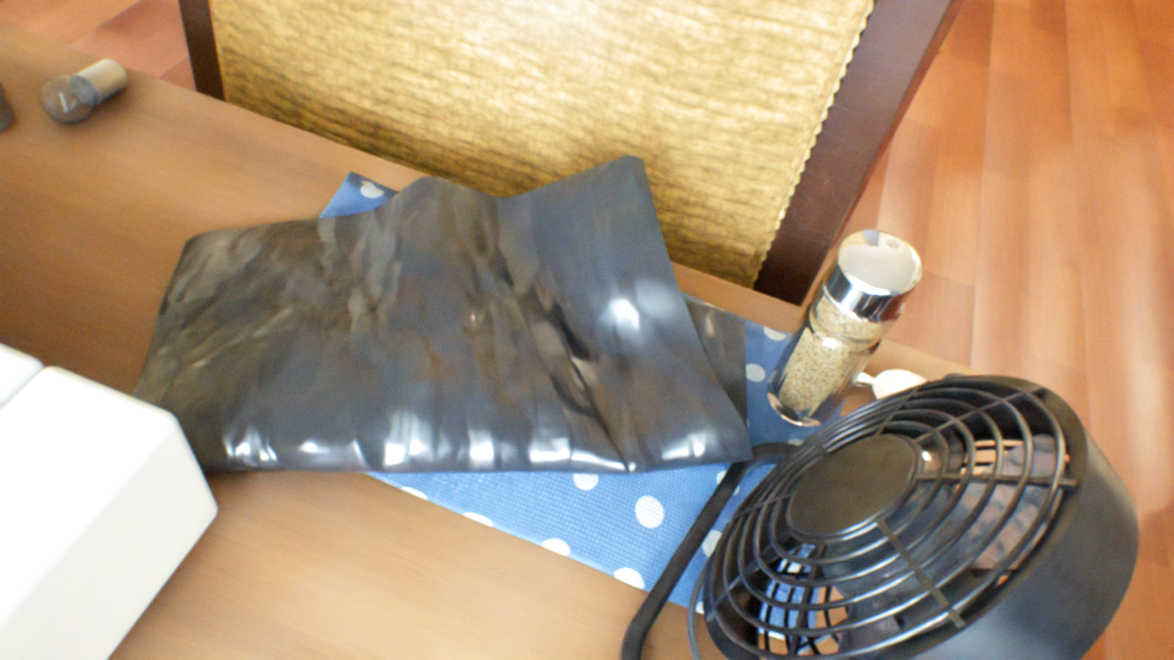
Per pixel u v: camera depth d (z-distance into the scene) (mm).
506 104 455
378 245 353
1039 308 1525
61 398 233
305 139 423
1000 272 1575
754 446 328
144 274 354
